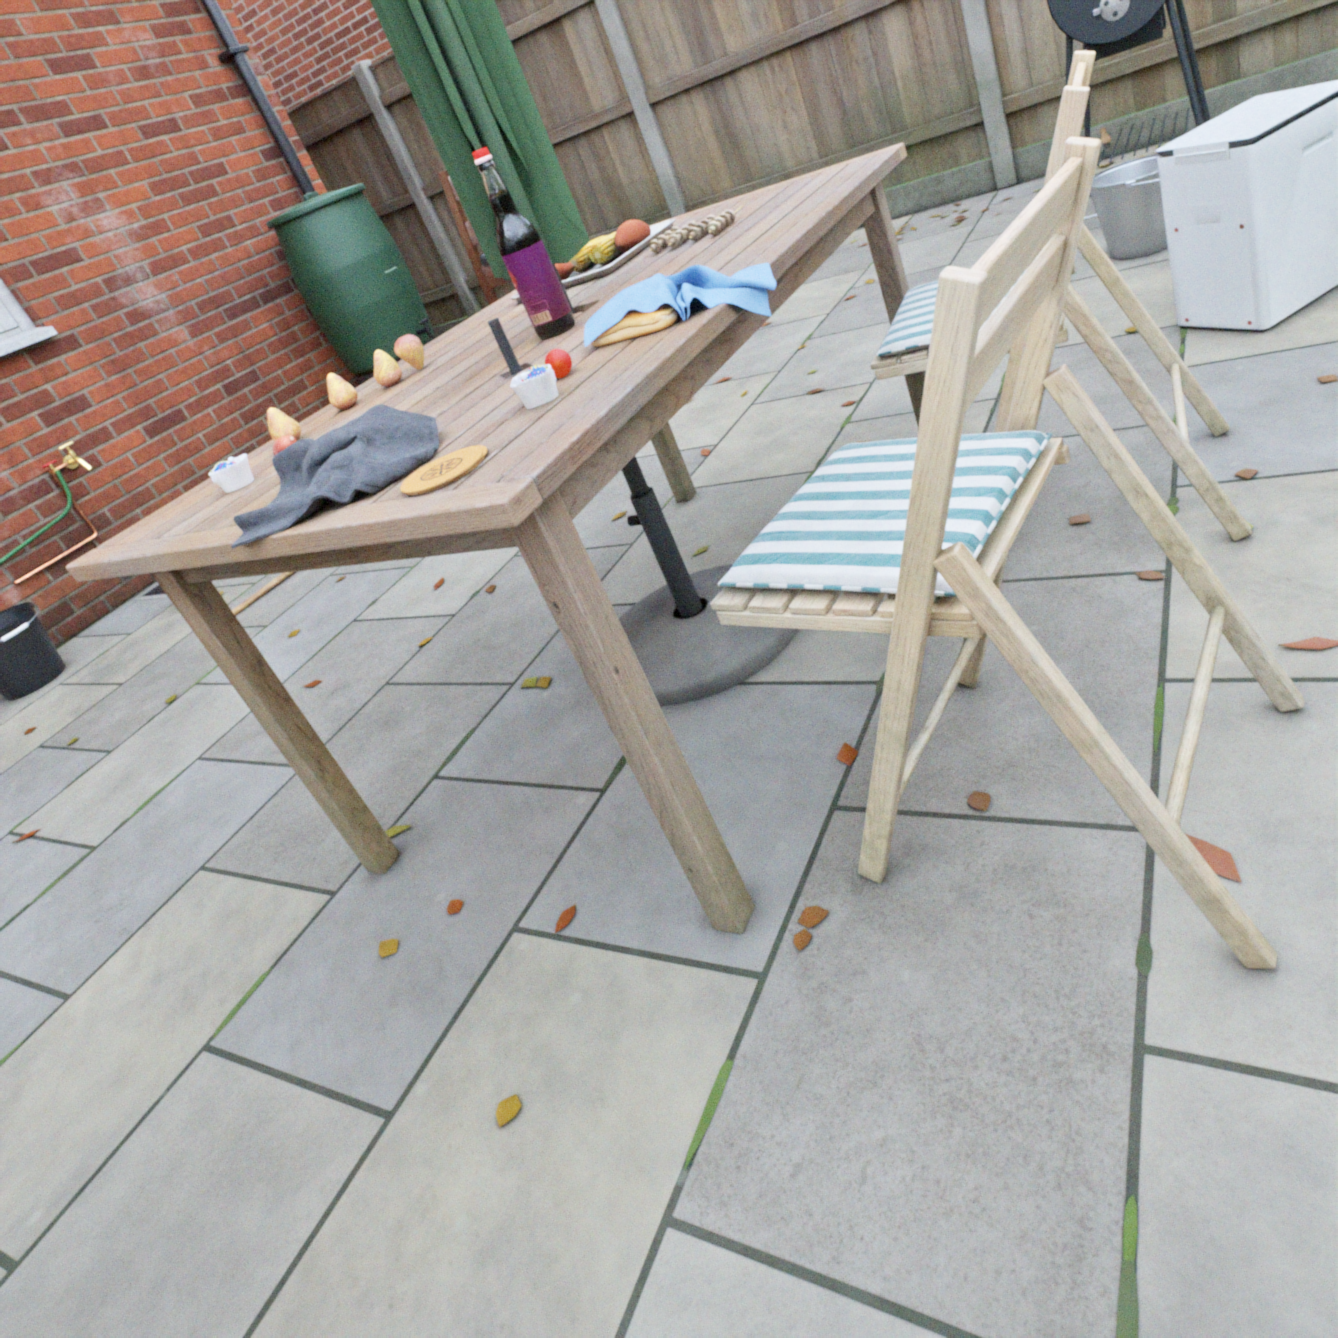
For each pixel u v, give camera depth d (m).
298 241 4.377
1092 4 3.085
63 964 1.804
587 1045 1.214
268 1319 1.059
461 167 1.520
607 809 1.617
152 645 3.319
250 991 1.538
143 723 2.717
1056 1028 1.016
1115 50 3.284
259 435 4.554
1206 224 2.262
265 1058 1.398
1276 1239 0.804
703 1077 1.116
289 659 2.736
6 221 3.699
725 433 3.059
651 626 1.976
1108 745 0.933
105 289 3.991
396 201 6.370
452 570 2.882
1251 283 2.238
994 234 4.005
